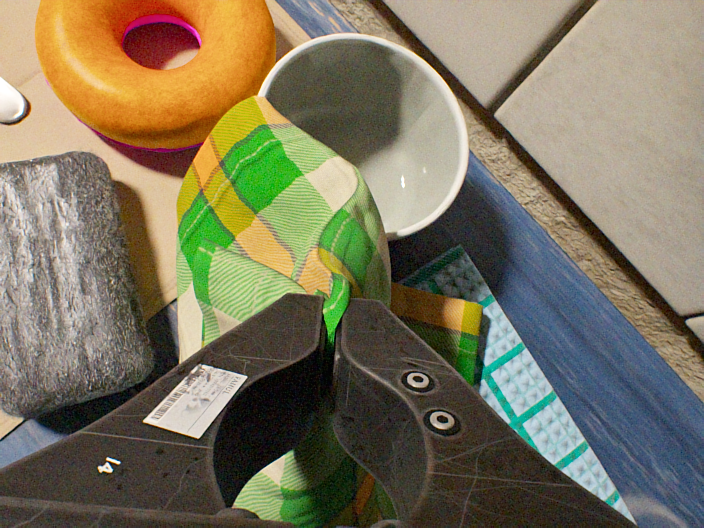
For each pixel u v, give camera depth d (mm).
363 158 253
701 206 226
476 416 83
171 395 80
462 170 204
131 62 225
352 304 113
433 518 64
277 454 99
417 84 220
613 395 265
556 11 216
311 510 141
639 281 299
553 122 257
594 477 241
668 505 256
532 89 253
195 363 89
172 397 80
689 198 228
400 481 90
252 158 184
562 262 278
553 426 243
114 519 50
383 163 255
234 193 191
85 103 213
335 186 175
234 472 88
